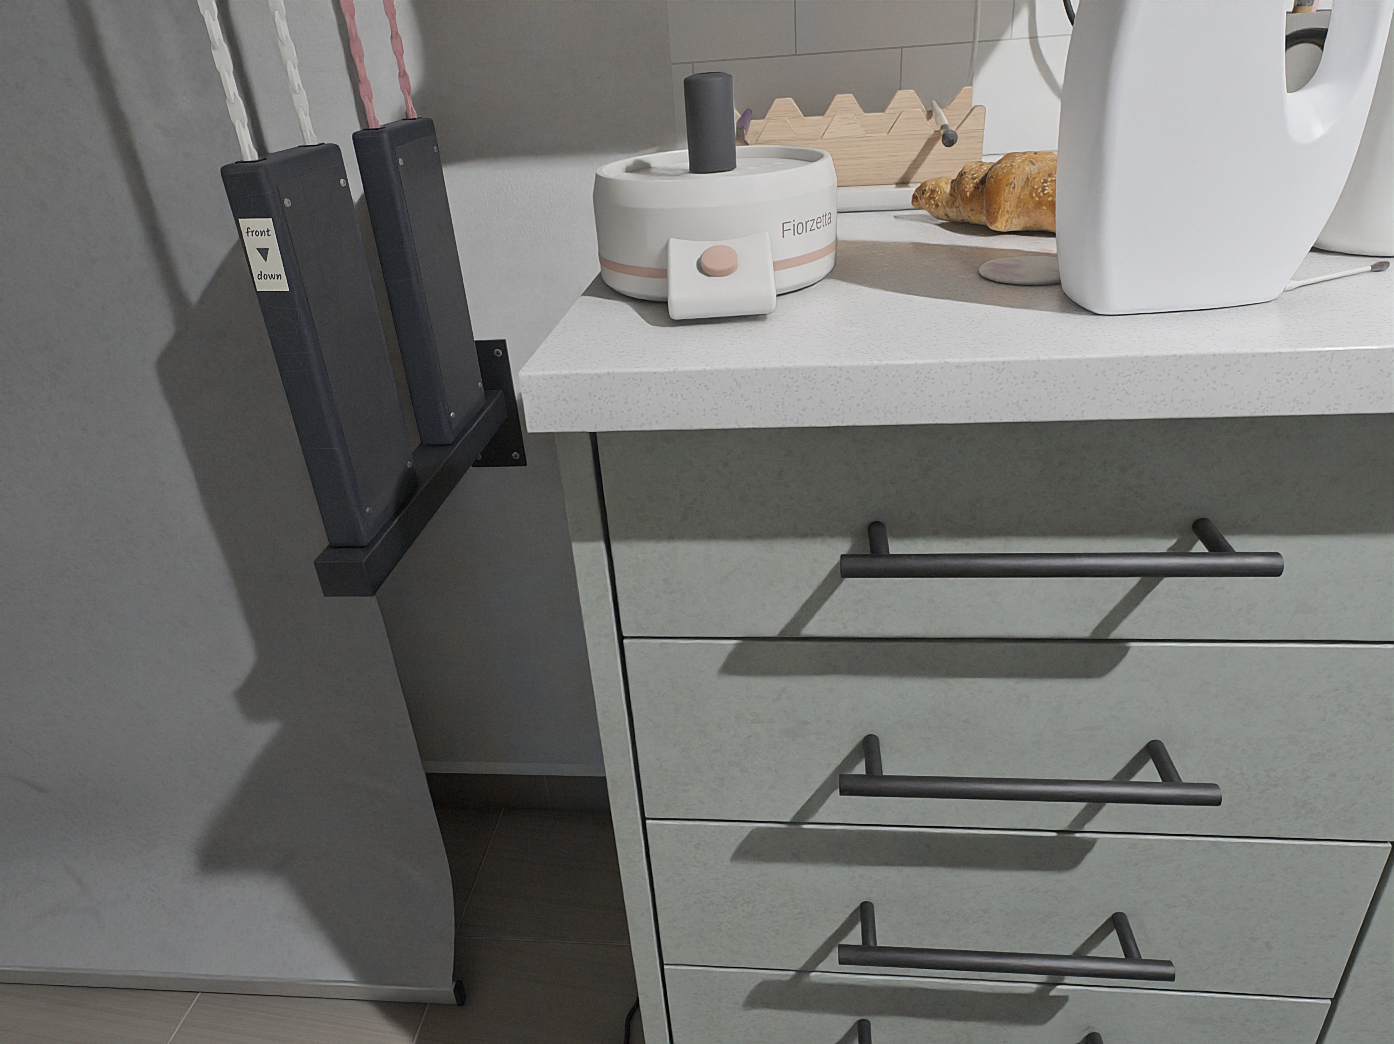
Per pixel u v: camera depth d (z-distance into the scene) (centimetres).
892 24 87.9
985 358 40.0
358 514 75.9
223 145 74.5
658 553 50.9
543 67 93.4
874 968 65.2
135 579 96.8
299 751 106.1
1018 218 59.4
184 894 118.1
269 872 116.0
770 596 51.5
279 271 66.5
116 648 101.7
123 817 114.7
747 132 79.5
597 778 137.5
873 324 45.4
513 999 114.1
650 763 58.3
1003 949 63.0
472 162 98.4
